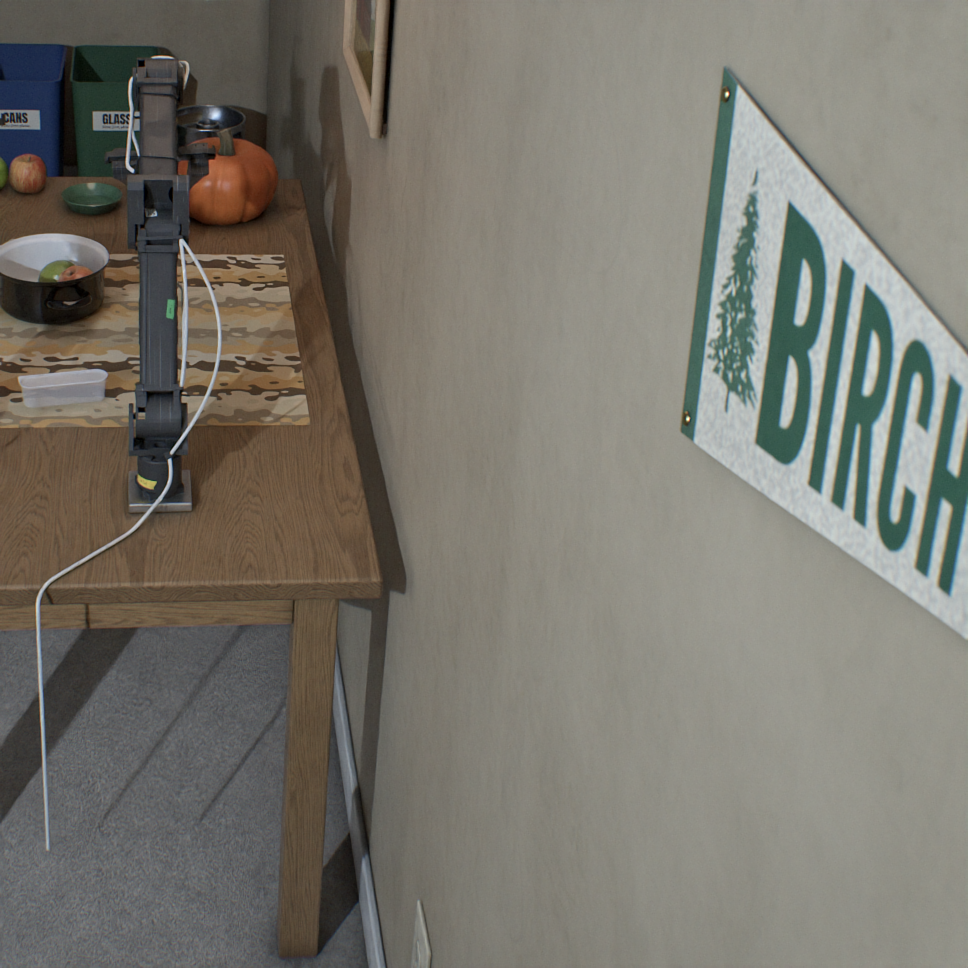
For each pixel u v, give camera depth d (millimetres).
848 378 721
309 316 2669
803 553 778
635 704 1057
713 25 908
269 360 2516
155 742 2770
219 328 2073
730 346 870
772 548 818
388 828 2237
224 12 4859
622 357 1089
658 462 1009
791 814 793
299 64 3768
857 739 717
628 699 1074
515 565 1423
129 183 2098
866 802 708
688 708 950
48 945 2362
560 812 1259
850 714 725
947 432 630
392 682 2199
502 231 1480
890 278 679
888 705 686
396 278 2165
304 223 3033
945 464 632
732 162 869
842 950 733
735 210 863
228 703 2873
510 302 1445
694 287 940
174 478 2112
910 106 667
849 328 719
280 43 4407
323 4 3188
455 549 1719
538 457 1335
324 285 3161
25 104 4473
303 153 3654
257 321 2639
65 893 2453
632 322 1065
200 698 2881
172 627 3065
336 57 2940
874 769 700
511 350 1440
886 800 688
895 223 680
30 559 2000
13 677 2908
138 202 2110
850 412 719
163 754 2744
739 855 865
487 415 1548
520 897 1401
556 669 1272
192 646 3015
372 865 2411
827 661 750
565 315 1245
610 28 1119
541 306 1325
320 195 3246
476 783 1601
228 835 2580
